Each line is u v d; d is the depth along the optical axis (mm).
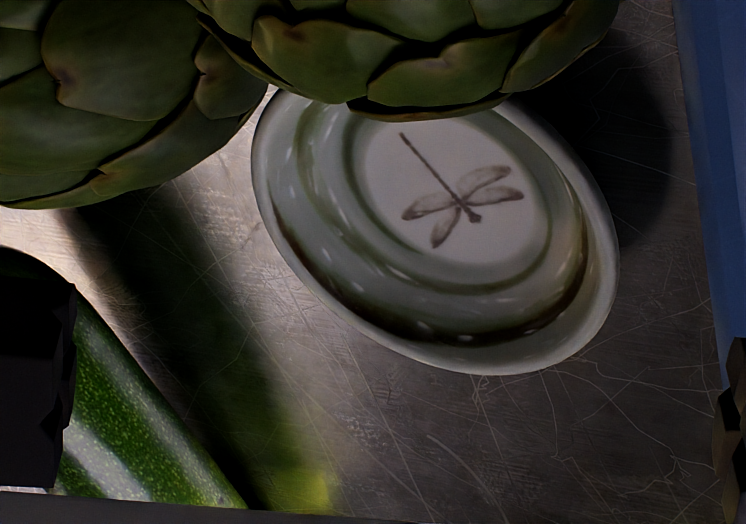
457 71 326
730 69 288
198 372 571
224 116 403
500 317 477
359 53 322
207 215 523
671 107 427
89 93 376
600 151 445
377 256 486
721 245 311
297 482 585
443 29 319
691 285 459
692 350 473
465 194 461
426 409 535
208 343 560
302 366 547
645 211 450
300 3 318
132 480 549
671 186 442
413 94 332
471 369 478
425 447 546
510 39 329
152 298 558
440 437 540
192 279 544
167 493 556
